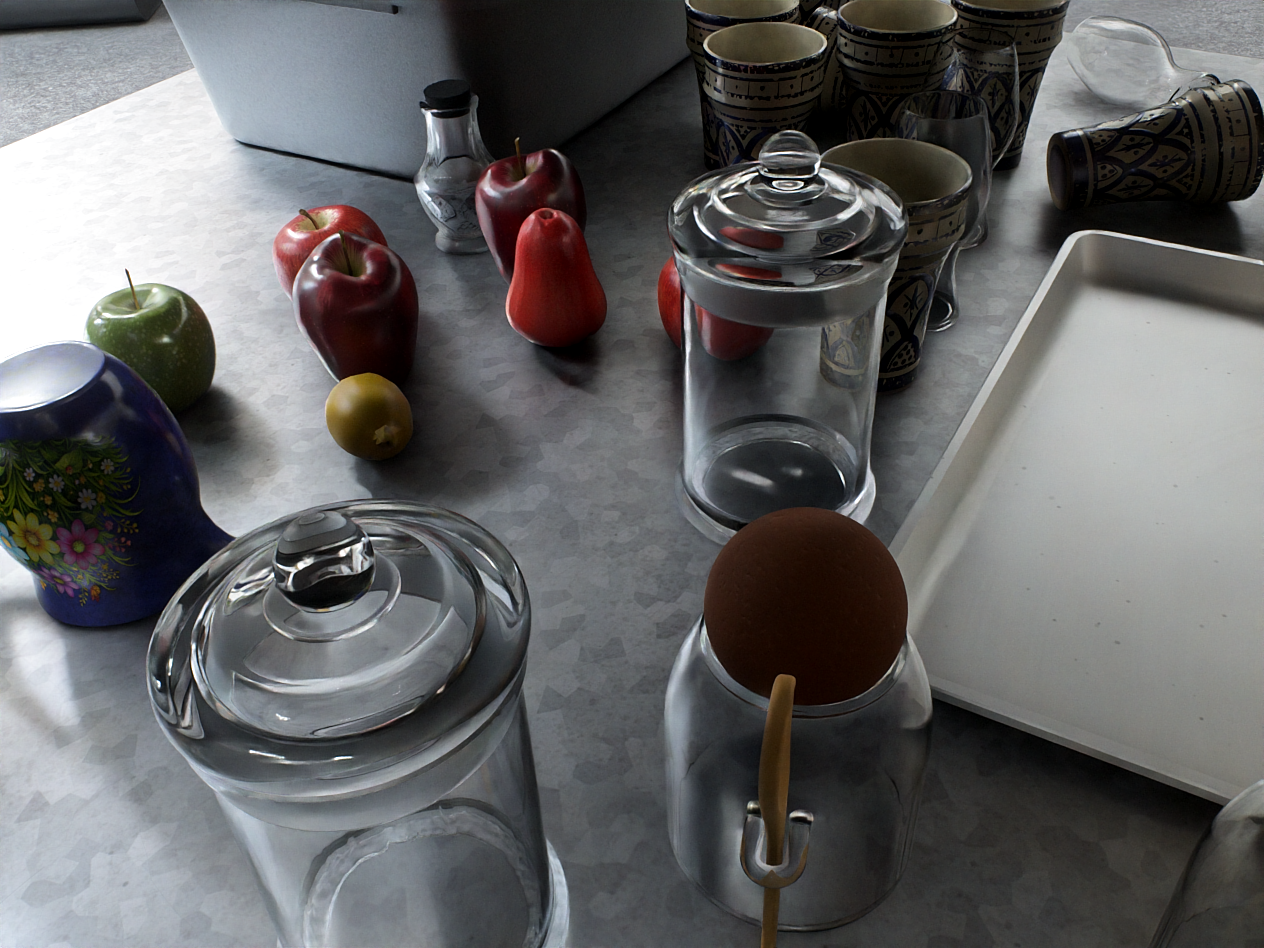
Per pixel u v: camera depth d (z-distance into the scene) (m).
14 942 0.448
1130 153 0.844
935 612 0.564
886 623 0.370
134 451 0.542
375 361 0.704
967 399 0.703
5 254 0.904
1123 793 0.481
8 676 0.557
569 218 0.725
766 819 0.362
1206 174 0.841
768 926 0.405
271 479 0.668
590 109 1.028
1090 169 0.849
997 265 0.829
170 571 0.583
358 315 0.680
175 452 0.567
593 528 0.624
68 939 0.448
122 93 1.854
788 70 0.791
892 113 0.874
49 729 0.530
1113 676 0.528
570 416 0.705
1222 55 1.136
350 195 0.963
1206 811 0.473
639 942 0.438
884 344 0.684
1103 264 0.808
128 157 1.044
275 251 0.775
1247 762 0.489
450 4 0.806
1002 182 0.934
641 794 0.490
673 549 0.608
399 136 0.942
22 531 0.535
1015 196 0.914
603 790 0.492
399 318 0.699
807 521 0.380
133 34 2.088
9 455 0.518
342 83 0.932
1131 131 0.847
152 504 0.554
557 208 0.777
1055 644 0.545
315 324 0.682
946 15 0.871
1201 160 0.837
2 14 2.079
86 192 0.988
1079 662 0.536
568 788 0.494
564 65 0.958
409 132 0.933
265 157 1.032
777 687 0.343
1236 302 0.772
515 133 0.929
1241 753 0.493
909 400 0.705
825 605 0.362
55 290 0.855
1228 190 0.850
